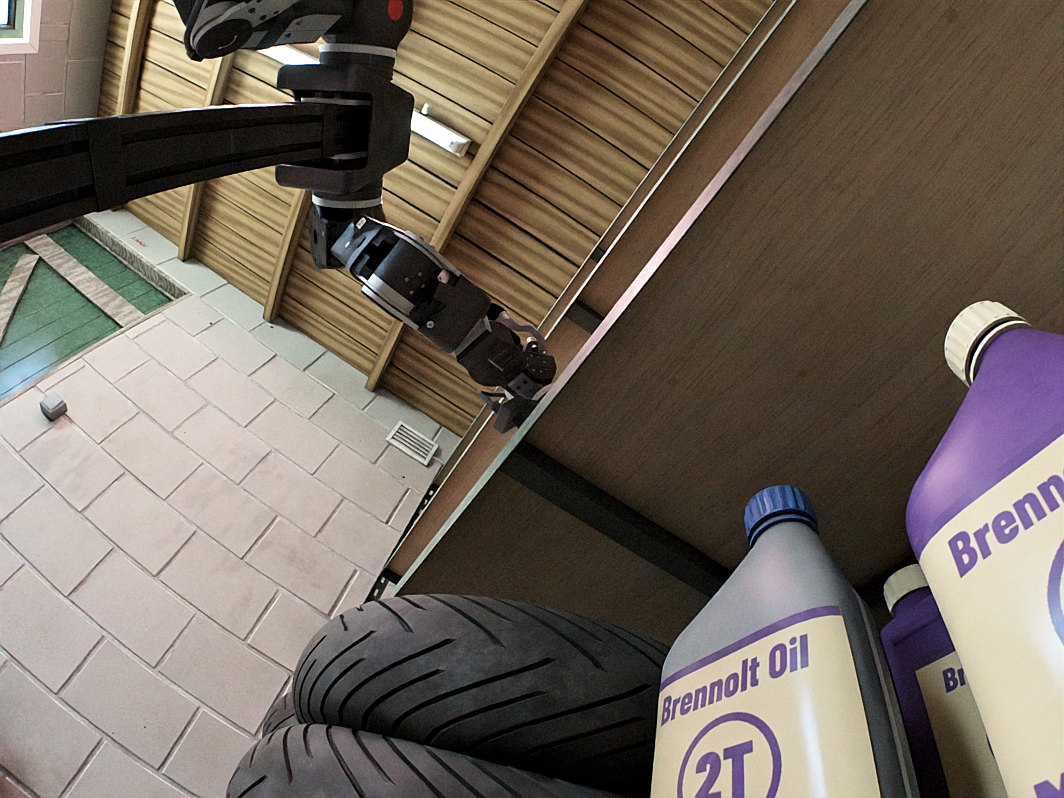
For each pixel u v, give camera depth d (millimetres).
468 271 1693
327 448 1707
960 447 123
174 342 1595
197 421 1455
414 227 1642
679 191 635
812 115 242
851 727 112
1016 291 251
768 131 257
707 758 146
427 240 1660
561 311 1209
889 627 257
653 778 166
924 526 125
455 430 2122
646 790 235
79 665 802
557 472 438
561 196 1467
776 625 161
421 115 1361
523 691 248
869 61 211
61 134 184
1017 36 165
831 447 370
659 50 1139
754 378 356
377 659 279
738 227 298
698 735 158
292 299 1942
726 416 381
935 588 112
